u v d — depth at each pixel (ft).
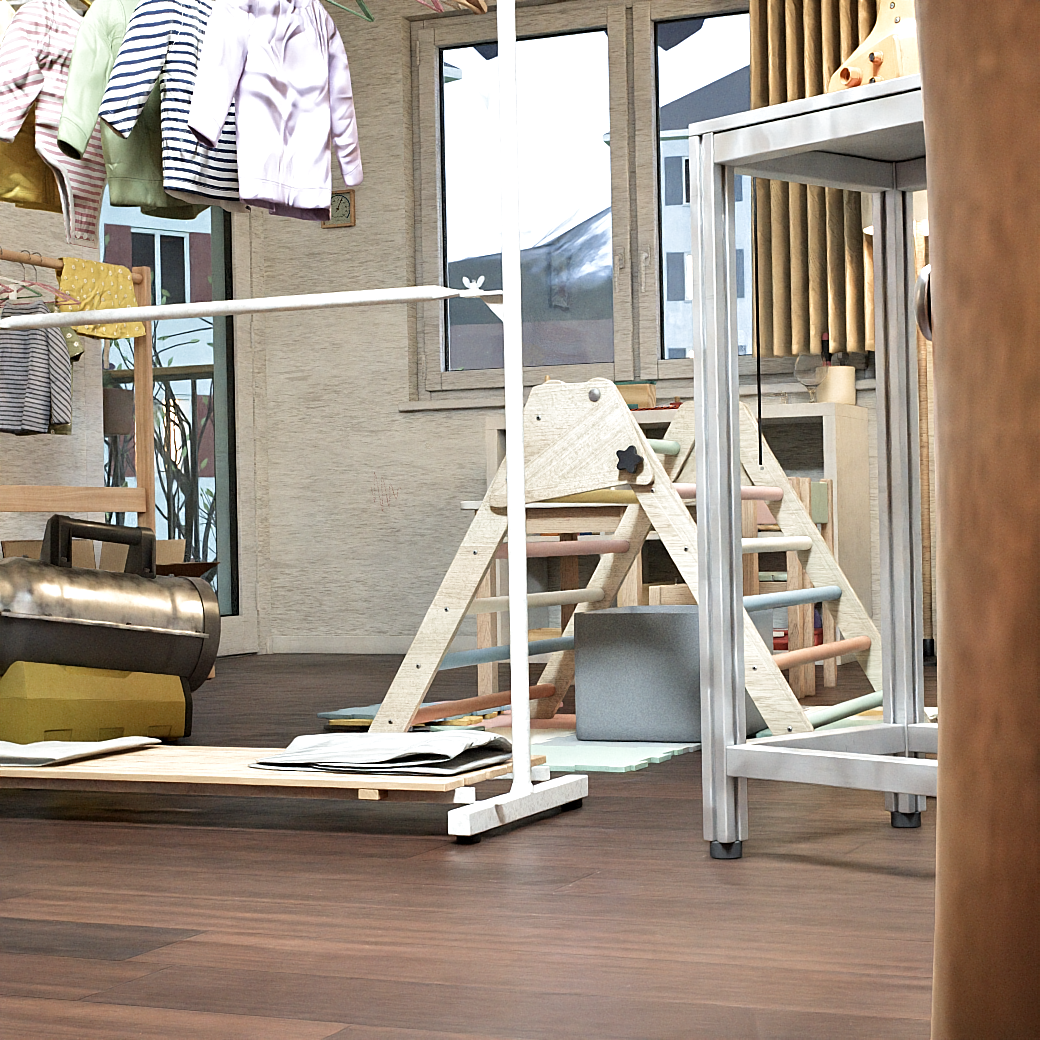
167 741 13.797
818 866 8.195
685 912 7.273
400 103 23.288
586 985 6.140
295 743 10.234
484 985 6.168
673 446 13.998
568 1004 5.898
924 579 19.968
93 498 19.159
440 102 23.380
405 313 23.274
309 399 23.758
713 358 8.400
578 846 8.843
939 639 1.016
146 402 19.937
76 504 18.916
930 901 7.387
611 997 5.975
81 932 7.134
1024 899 0.970
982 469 0.978
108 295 19.326
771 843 8.815
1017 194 0.967
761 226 21.222
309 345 23.755
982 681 0.980
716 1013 5.752
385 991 6.115
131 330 19.643
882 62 8.272
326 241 23.663
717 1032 5.535
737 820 8.441
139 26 9.660
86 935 7.078
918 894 7.531
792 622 16.140
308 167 10.043
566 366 22.668
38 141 10.182
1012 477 0.969
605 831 9.266
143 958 6.670
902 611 9.143
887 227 9.178
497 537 12.009
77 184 10.416
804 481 16.411
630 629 12.799
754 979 6.174
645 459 11.600
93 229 10.558
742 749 8.317
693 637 12.654
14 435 19.676
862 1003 5.836
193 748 10.808
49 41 10.205
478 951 6.671
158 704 13.542
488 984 6.181
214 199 10.327
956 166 0.988
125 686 13.399
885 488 9.205
